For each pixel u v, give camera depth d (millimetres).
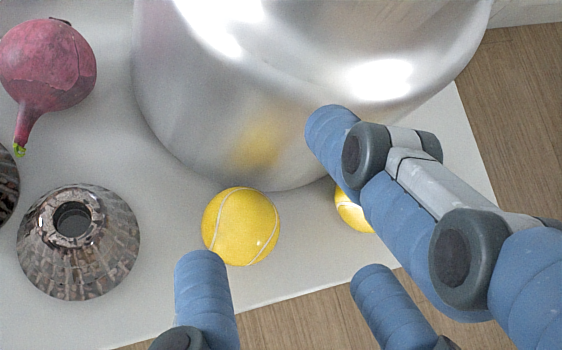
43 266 369
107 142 454
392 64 295
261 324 1184
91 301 417
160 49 341
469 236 77
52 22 403
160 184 457
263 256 421
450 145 553
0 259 407
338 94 295
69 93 409
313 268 475
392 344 152
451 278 79
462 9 275
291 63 285
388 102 308
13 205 412
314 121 150
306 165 404
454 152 552
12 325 397
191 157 438
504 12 1463
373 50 284
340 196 460
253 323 1180
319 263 478
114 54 477
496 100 1548
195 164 447
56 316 407
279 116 318
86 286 395
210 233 411
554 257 68
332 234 489
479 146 1485
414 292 1309
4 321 396
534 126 1562
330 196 499
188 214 457
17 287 405
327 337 1218
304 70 286
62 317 408
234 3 277
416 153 110
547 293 65
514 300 69
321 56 283
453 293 79
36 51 386
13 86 395
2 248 409
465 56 327
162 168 461
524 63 1619
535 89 1603
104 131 456
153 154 462
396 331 154
